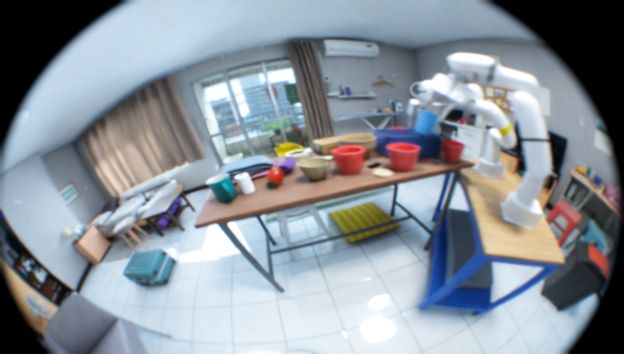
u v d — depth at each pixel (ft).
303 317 2.593
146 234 5.313
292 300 2.940
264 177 2.298
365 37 4.213
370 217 4.170
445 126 6.741
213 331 2.378
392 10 1.451
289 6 1.602
